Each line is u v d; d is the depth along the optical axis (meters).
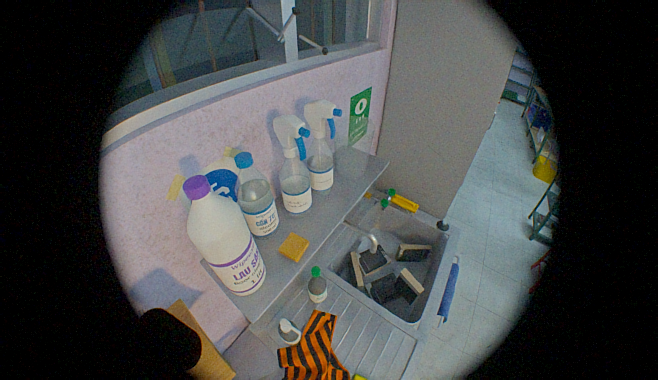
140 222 0.288
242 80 0.383
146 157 0.268
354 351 0.623
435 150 0.916
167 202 0.318
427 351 1.238
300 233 0.470
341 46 0.662
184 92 0.317
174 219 0.338
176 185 0.321
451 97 0.764
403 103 0.898
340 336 0.659
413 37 0.734
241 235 0.289
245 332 0.655
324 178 0.523
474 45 0.625
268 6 0.399
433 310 0.706
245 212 0.396
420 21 0.689
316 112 0.435
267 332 0.660
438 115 0.831
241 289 0.343
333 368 0.583
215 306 0.505
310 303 0.743
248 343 0.629
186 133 0.307
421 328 0.663
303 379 0.532
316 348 0.618
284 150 0.406
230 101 0.350
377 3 0.683
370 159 0.692
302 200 0.468
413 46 0.751
